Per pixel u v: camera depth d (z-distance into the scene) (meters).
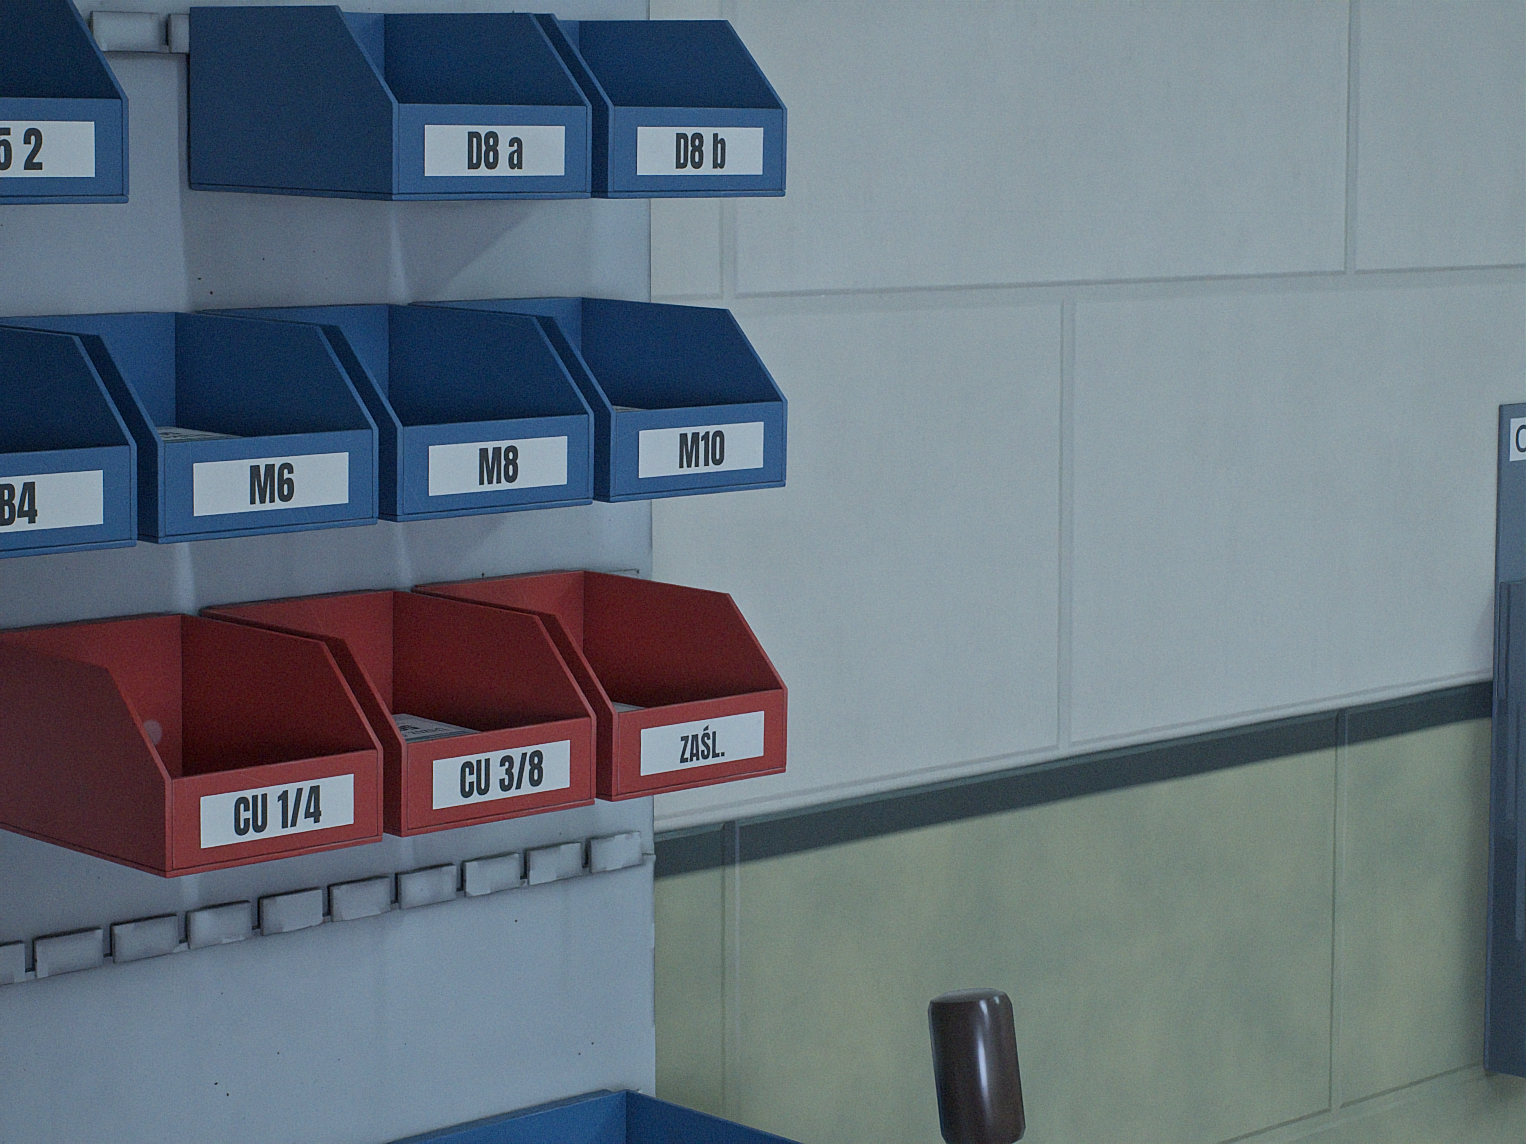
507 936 1.605
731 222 1.682
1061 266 1.853
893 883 1.802
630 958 1.661
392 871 1.555
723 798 1.711
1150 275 1.905
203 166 1.431
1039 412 1.851
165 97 1.437
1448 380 2.109
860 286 1.748
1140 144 1.890
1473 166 2.109
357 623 1.513
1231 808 1.995
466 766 1.392
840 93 1.727
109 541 1.267
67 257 1.410
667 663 1.566
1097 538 1.893
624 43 1.552
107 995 1.454
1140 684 1.929
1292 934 2.046
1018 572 1.850
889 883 1.800
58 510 1.249
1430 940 2.146
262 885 1.505
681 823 1.693
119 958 1.447
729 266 1.684
